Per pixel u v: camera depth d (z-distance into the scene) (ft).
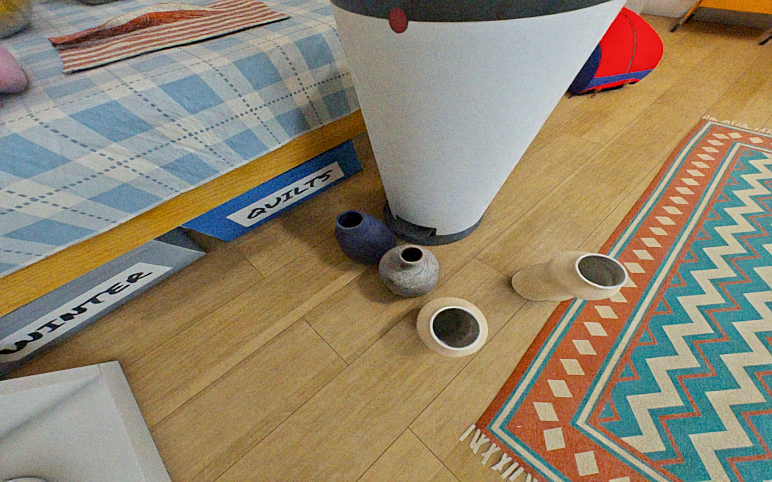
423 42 0.609
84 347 1.817
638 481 1.251
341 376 1.613
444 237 2.128
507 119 0.847
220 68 1.042
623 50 2.786
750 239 1.965
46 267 1.180
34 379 1.356
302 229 2.318
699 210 2.147
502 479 1.300
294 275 2.050
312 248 2.191
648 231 2.060
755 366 1.492
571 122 3.002
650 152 2.626
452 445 1.388
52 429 1.452
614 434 1.356
